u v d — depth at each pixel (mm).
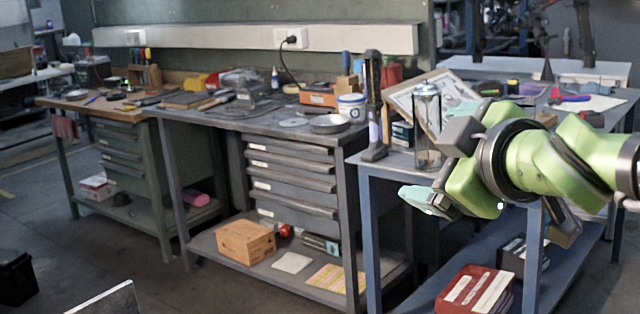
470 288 2086
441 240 3114
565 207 462
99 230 3615
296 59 2780
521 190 461
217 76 3019
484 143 465
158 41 3294
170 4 3278
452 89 2076
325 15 2582
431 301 2260
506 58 3225
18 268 2762
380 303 2060
